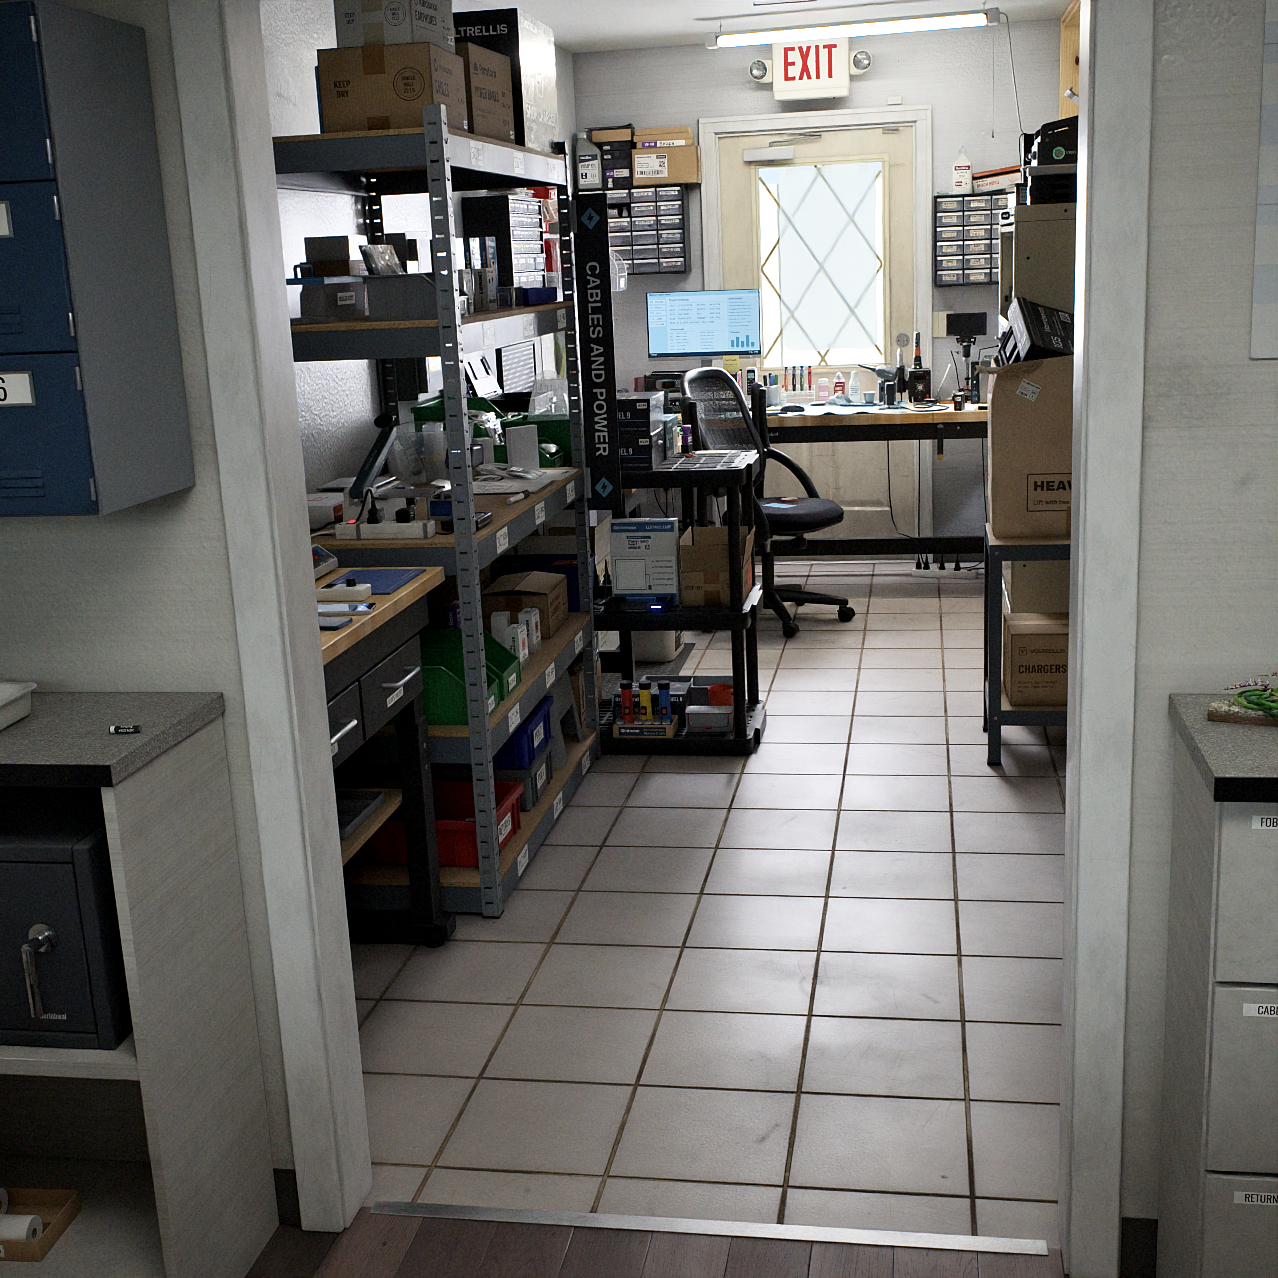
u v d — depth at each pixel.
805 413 6.893
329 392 4.326
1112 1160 2.281
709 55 7.269
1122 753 2.135
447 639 4.035
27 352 1.986
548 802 4.245
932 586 7.130
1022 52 7.042
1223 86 1.932
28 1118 2.591
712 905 3.749
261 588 2.289
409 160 3.338
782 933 3.577
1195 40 1.925
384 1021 3.247
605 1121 2.832
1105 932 2.200
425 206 5.173
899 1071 2.955
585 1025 3.189
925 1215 2.512
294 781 2.356
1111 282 1.993
